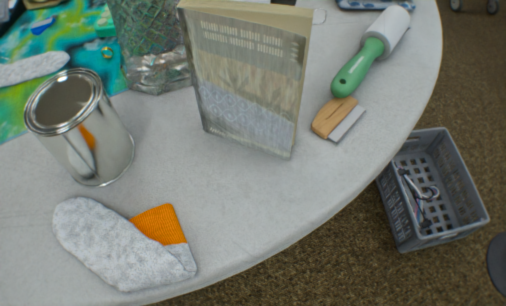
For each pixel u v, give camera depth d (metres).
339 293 0.899
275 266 0.962
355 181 0.318
